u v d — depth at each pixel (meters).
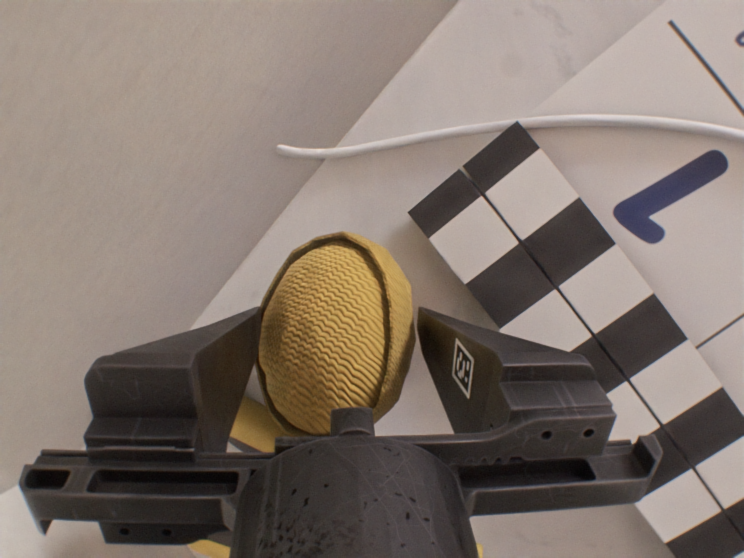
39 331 0.272
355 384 0.192
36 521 0.126
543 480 0.142
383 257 0.202
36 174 0.187
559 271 0.207
